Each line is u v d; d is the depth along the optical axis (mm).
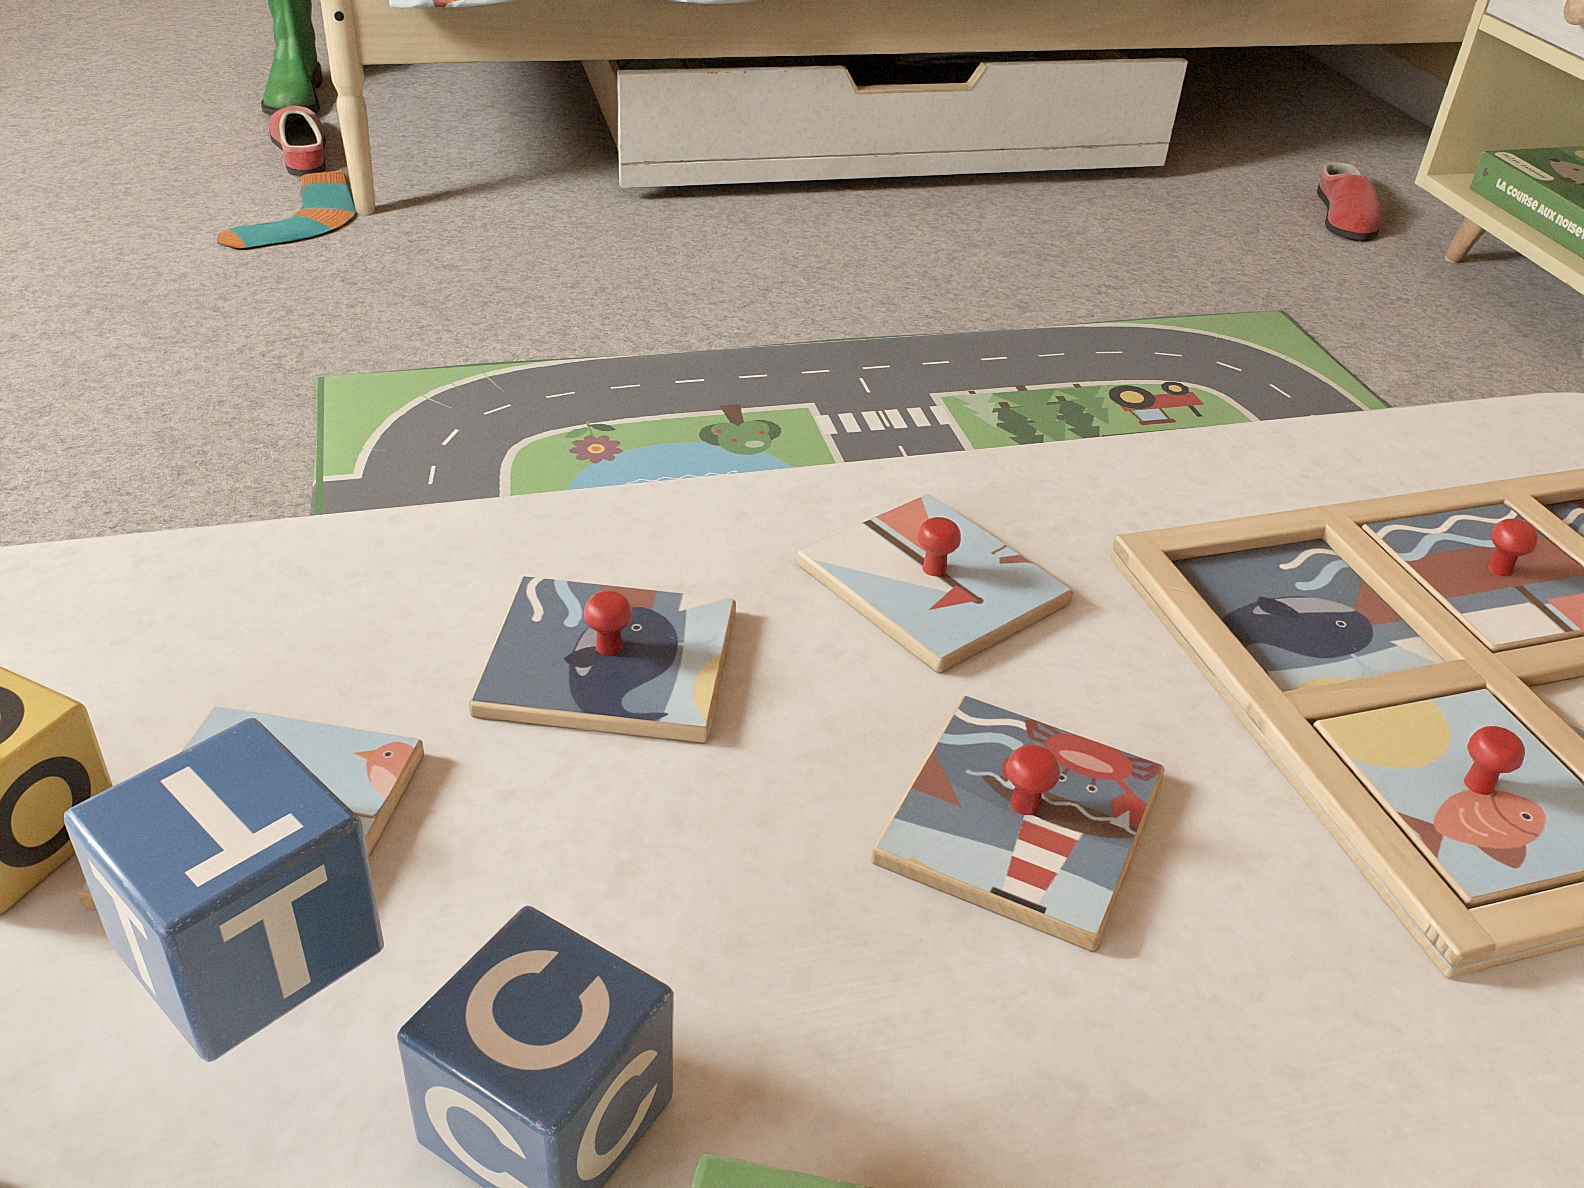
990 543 474
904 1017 331
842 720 410
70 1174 289
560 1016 279
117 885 251
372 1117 303
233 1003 262
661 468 1373
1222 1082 322
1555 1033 338
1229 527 483
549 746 395
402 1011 324
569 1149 268
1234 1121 314
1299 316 1736
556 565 461
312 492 1315
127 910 254
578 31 1738
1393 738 402
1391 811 380
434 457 1366
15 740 330
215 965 254
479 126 2084
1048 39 1895
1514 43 1678
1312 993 343
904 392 1519
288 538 464
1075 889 356
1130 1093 318
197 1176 290
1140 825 376
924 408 1494
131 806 263
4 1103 300
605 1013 280
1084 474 523
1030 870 361
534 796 379
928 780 384
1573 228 1662
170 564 450
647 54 1776
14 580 439
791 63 2052
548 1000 282
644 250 1778
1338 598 464
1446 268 1878
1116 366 1593
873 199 1951
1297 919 361
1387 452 549
